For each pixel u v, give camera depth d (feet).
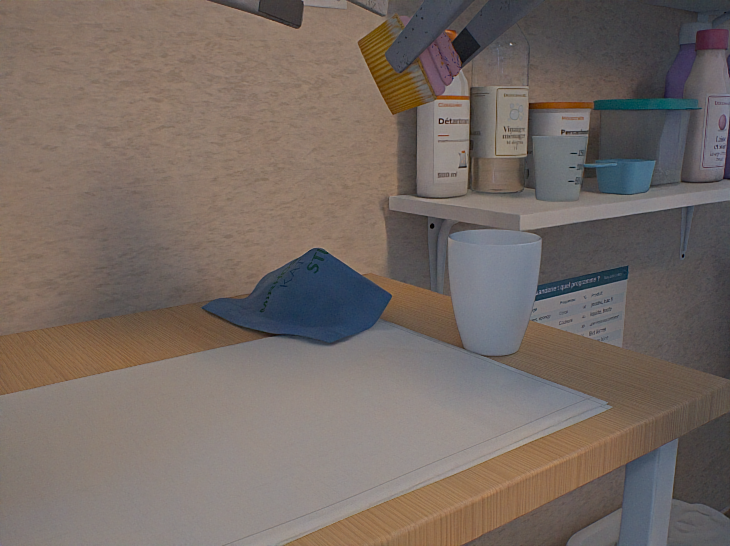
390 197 3.088
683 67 3.886
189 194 2.560
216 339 2.155
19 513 1.186
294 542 1.115
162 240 2.531
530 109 3.250
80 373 1.875
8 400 1.679
